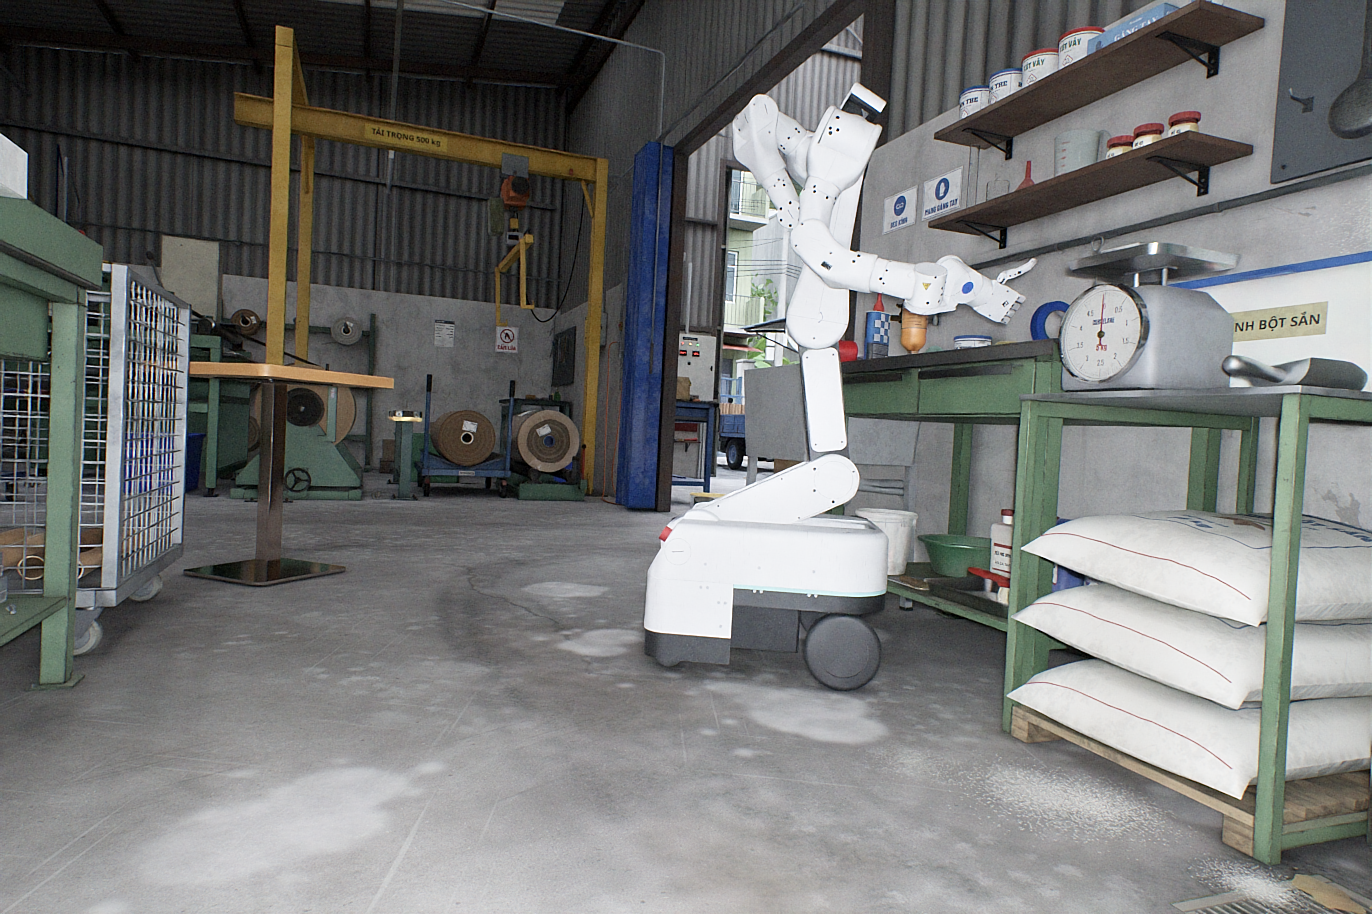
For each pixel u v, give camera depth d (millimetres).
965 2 3144
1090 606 1541
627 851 1162
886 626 2647
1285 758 1234
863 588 1931
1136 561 1441
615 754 1500
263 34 7768
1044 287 2585
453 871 1090
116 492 1891
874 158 3501
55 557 1710
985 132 2696
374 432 8934
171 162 8183
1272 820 1229
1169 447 2164
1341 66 1809
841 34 10814
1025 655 1852
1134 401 1588
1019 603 1709
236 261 8414
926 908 1062
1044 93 2390
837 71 10827
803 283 2066
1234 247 2027
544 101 9443
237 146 8362
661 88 6491
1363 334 1432
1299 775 1347
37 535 2247
